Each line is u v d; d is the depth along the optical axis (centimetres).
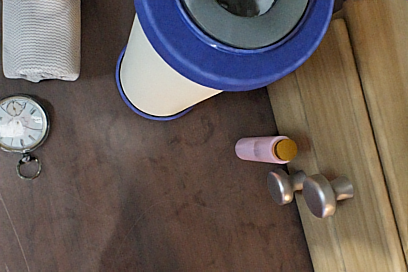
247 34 15.6
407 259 28.5
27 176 37.1
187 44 15.6
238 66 16.0
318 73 31.4
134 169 39.1
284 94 37.7
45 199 37.4
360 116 28.1
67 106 37.9
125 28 39.1
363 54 27.6
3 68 34.1
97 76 38.5
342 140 30.7
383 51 27.9
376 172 28.3
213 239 40.6
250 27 15.6
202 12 15.2
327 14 16.8
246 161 41.4
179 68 16.3
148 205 39.3
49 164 37.5
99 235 38.3
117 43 39.0
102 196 38.4
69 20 33.3
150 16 15.3
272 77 16.3
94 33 38.5
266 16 15.8
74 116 38.0
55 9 32.7
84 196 38.1
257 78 16.1
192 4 15.1
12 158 36.8
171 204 39.8
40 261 37.2
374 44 27.7
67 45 33.1
